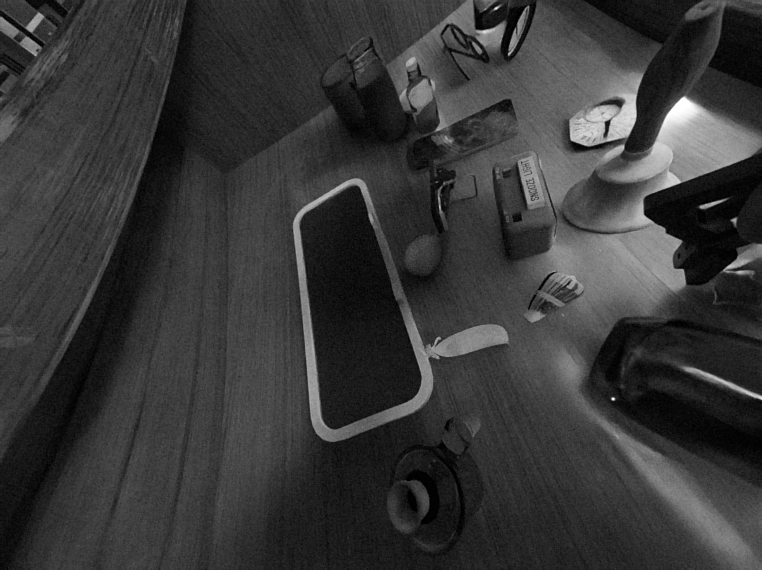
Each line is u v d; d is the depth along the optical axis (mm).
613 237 302
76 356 350
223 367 467
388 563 272
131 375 374
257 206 641
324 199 534
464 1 600
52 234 169
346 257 454
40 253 162
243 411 411
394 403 323
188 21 552
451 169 436
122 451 337
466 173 420
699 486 222
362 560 281
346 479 313
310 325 418
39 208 170
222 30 564
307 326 417
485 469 266
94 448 325
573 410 258
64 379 335
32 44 256
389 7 579
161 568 327
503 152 407
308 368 384
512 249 310
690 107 330
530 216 282
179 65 594
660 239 286
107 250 185
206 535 358
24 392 140
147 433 358
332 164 584
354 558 284
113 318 393
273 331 454
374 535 283
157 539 329
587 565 226
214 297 526
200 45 576
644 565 218
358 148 567
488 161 411
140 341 400
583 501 236
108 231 190
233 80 621
